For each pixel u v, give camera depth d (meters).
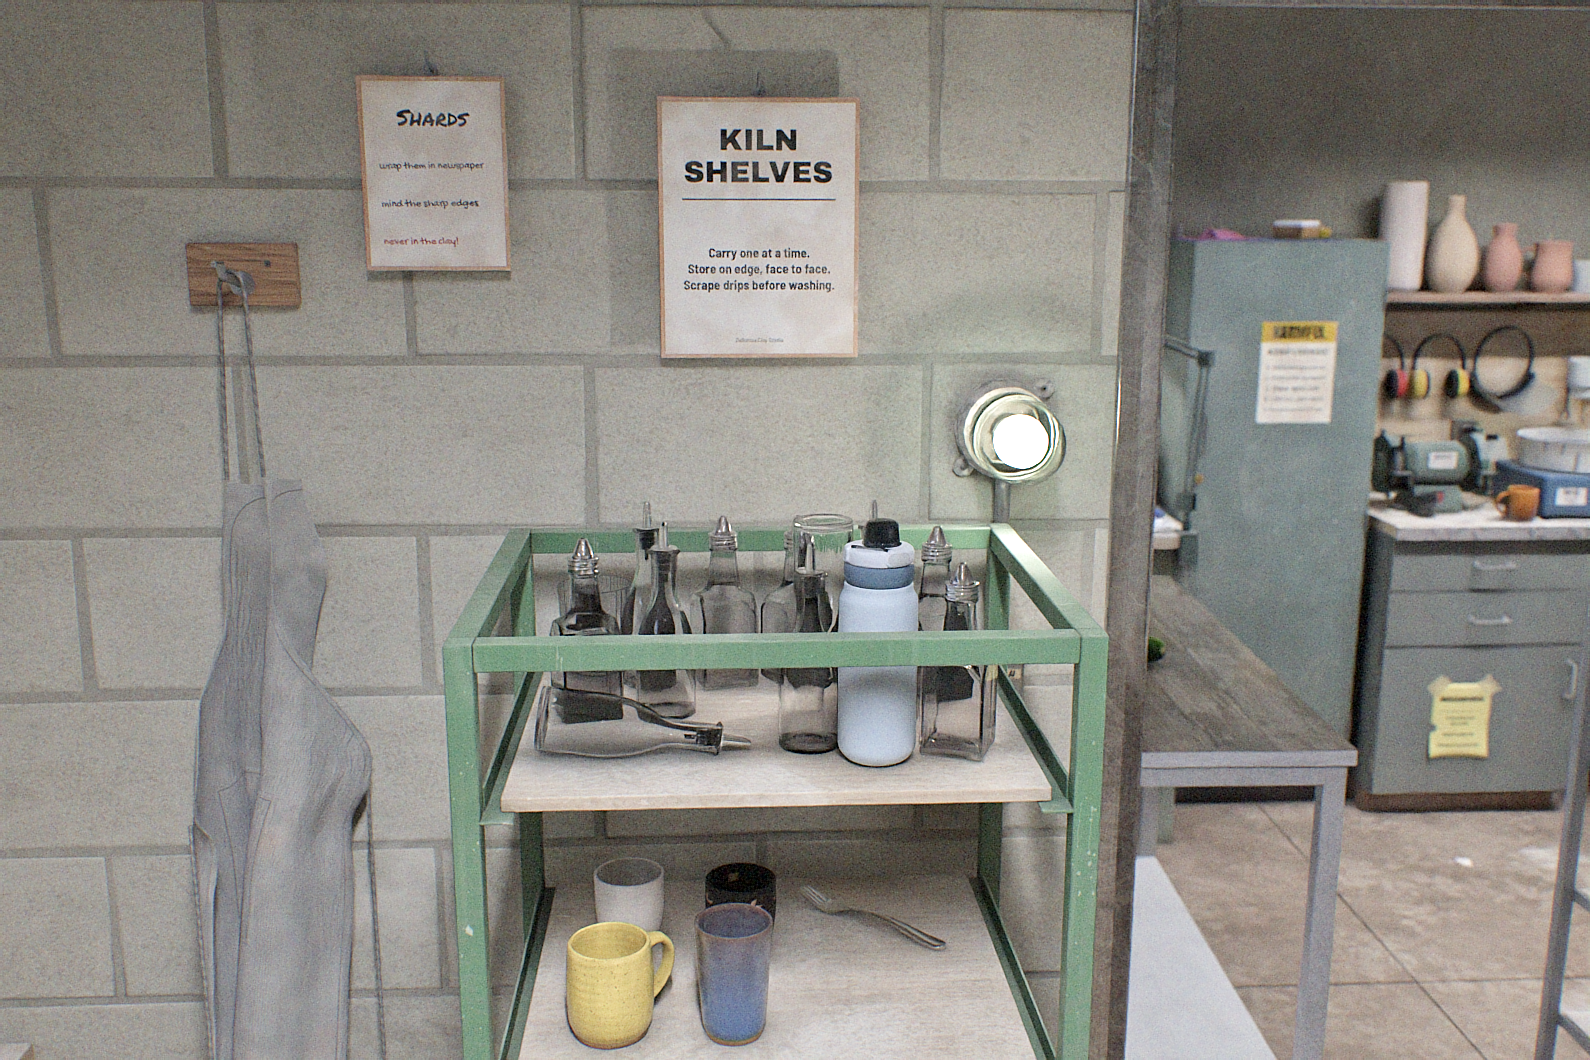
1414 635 4.387
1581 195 4.631
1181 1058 2.837
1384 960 3.672
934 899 1.776
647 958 1.467
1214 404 4.296
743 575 1.851
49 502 1.782
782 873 1.939
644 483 1.819
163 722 1.848
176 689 1.841
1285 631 4.457
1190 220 4.577
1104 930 1.967
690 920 1.723
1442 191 4.603
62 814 1.865
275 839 1.743
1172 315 4.404
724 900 1.613
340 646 1.841
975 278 1.789
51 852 1.877
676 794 1.355
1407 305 4.673
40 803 1.861
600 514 1.824
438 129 1.693
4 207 1.708
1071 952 1.389
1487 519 4.392
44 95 1.684
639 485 1.819
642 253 1.760
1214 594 4.419
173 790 1.867
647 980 1.468
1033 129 1.755
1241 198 4.572
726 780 1.387
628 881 1.696
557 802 1.349
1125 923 1.969
